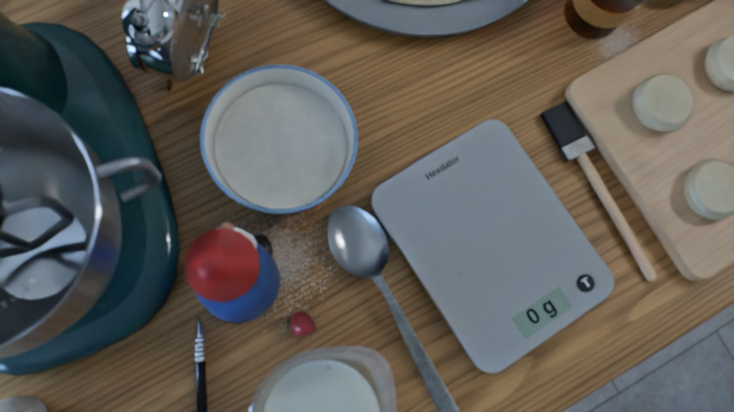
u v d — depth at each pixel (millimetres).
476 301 652
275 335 648
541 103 724
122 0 713
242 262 504
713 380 1591
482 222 670
